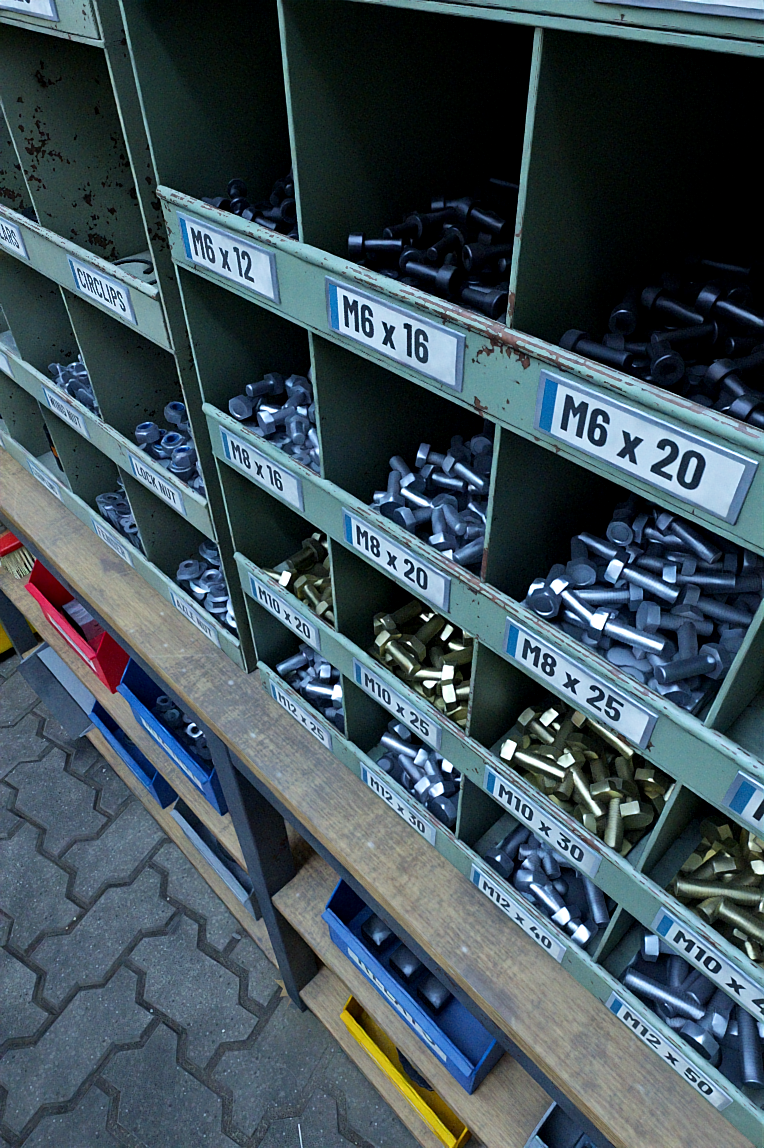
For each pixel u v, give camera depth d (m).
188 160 0.375
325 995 1.073
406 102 0.315
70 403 0.635
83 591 0.746
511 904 0.491
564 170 0.234
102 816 1.375
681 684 0.308
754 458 0.214
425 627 0.482
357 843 0.550
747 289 0.275
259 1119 1.046
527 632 0.331
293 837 0.904
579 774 0.419
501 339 0.258
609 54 0.222
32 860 1.318
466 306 0.294
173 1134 1.035
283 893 0.857
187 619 0.712
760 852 0.375
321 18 0.271
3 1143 1.032
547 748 0.428
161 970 1.186
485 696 0.412
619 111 0.239
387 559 0.386
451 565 0.350
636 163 0.260
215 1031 1.124
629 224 0.276
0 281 0.638
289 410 0.445
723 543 0.358
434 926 0.507
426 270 0.290
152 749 0.996
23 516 0.826
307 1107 1.055
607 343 0.266
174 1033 1.123
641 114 0.248
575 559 0.347
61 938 1.223
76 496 0.787
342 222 0.322
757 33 0.164
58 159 0.489
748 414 0.222
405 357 0.298
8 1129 1.047
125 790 1.413
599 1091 0.439
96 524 0.771
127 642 0.716
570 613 0.342
